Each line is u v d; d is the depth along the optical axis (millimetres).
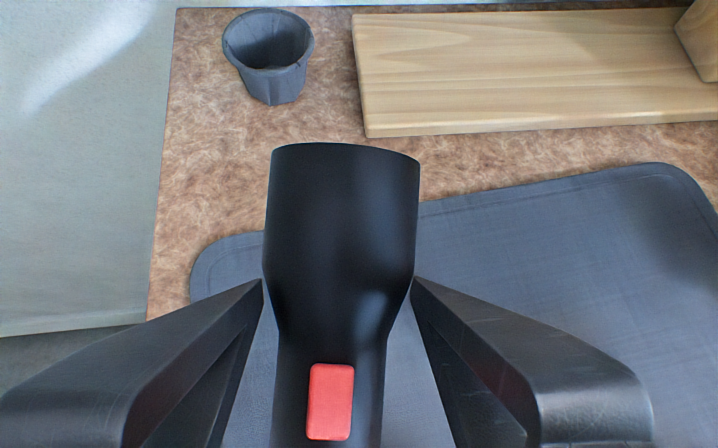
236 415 225
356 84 329
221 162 292
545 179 306
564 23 354
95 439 64
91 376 72
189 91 315
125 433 65
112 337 88
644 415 71
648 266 279
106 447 64
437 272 266
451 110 307
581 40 347
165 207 275
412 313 255
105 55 386
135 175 555
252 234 268
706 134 334
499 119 308
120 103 440
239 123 306
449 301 116
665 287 274
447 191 295
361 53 324
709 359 256
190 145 296
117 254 762
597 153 319
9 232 649
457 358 120
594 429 71
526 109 313
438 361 121
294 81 295
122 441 65
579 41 346
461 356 103
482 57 331
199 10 349
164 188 281
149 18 358
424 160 305
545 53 338
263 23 303
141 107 448
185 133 299
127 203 613
